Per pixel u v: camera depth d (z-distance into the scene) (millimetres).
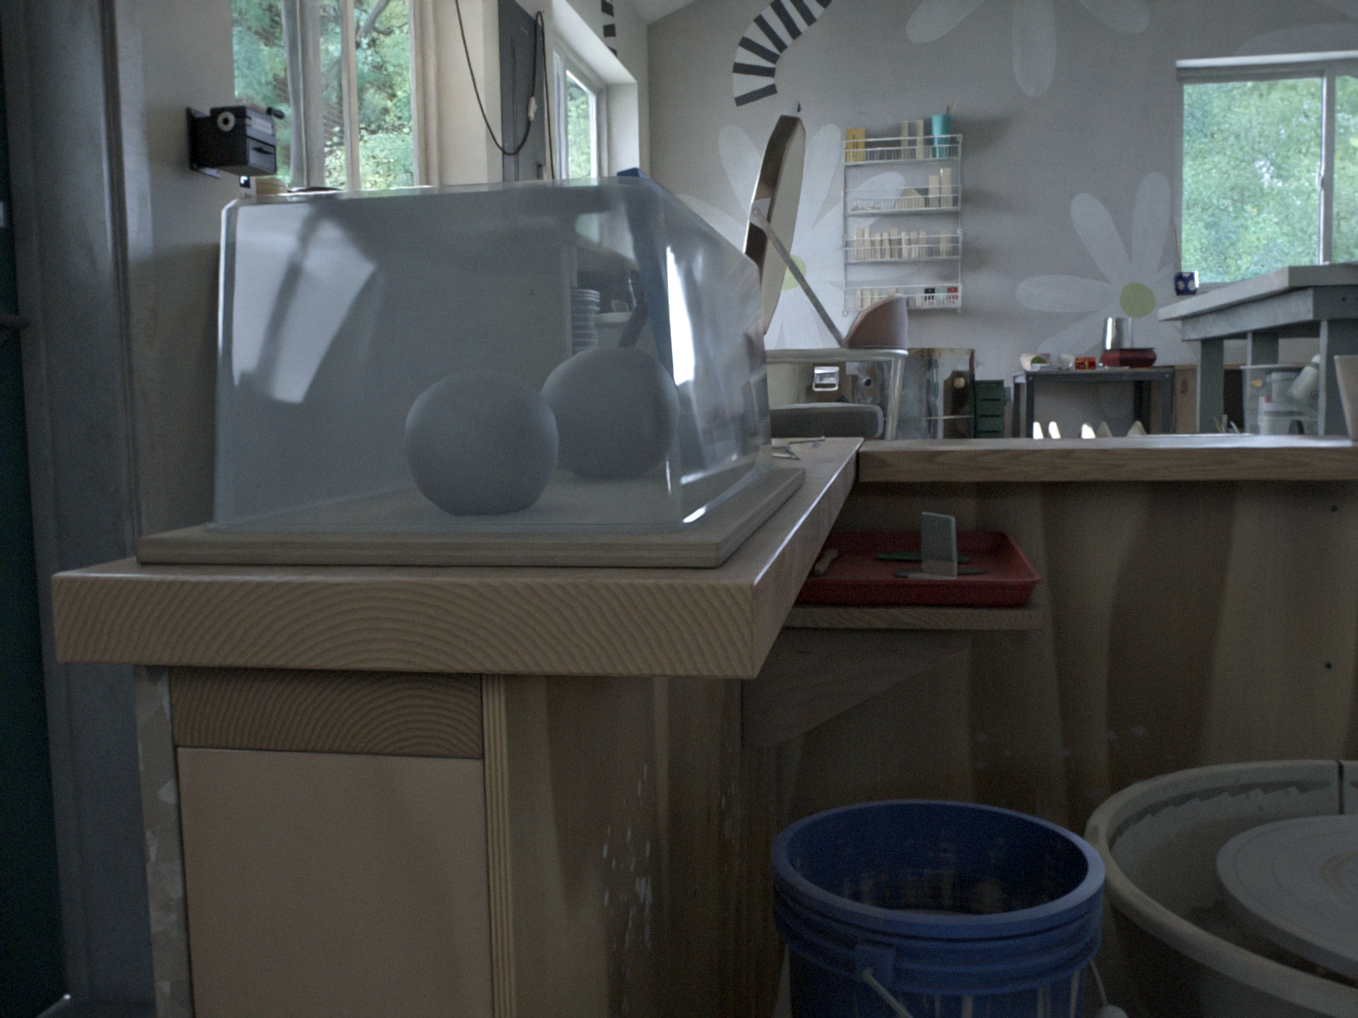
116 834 1695
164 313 1736
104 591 504
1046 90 4799
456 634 478
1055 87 4792
